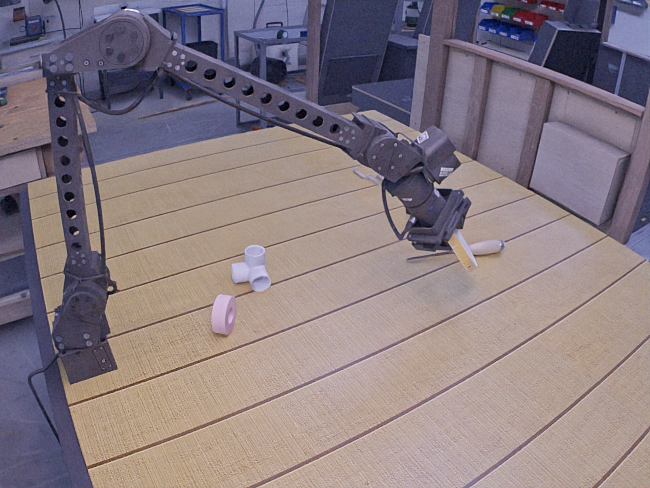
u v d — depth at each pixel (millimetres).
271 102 656
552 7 4724
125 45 540
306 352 870
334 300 991
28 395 1709
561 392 794
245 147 1614
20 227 2280
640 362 846
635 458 665
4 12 3875
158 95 4884
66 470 1461
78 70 538
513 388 805
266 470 667
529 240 1204
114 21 521
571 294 1025
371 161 727
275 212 1269
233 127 4110
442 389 805
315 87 3010
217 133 3990
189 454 680
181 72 601
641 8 4027
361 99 2754
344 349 879
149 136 3927
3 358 1851
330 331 917
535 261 1127
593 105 1523
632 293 1030
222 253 1111
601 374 825
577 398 781
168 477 643
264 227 1208
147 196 1321
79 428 695
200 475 652
